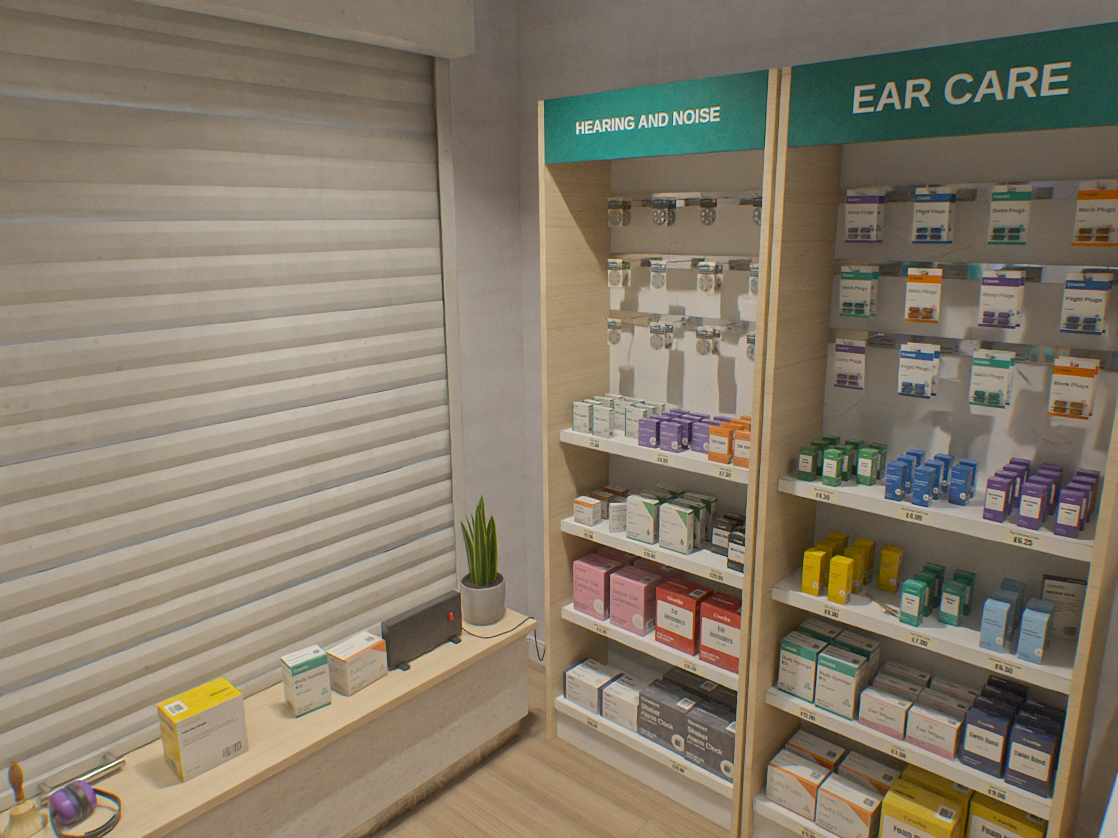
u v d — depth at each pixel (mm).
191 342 1985
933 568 1978
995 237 1733
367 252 2346
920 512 1811
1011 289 1738
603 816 2379
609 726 2550
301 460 2261
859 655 2077
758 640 2097
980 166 1831
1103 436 1770
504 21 2649
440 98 2396
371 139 2304
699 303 2386
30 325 1728
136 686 1987
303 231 2177
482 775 2558
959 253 1894
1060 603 1822
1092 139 1684
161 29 1855
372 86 2290
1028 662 1743
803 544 2226
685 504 2351
